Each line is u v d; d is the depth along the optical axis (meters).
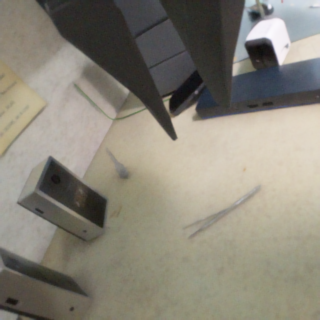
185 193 0.281
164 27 0.361
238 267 0.190
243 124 0.300
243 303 0.168
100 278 0.267
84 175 0.467
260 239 0.195
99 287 0.259
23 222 0.355
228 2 0.086
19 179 0.363
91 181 0.434
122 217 0.317
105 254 0.289
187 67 0.413
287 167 0.224
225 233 0.218
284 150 0.238
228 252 0.204
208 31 0.101
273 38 0.300
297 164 0.219
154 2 0.331
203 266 0.208
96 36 0.073
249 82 0.314
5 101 0.360
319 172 0.200
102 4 0.067
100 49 0.076
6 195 0.341
